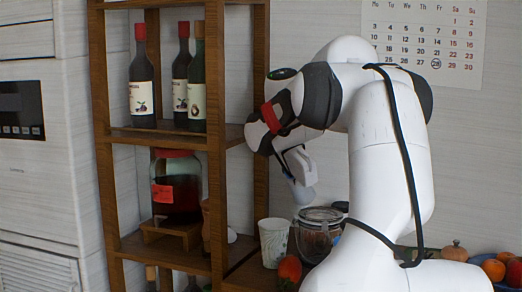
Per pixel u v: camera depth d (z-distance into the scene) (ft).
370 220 2.247
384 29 4.433
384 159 2.263
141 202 6.211
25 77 4.866
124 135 4.840
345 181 5.134
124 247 5.400
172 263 5.069
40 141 5.079
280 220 4.620
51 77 4.735
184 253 5.277
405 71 2.727
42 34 4.639
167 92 5.536
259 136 3.769
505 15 3.999
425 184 2.282
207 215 5.162
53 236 5.484
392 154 2.258
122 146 5.634
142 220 6.304
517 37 4.029
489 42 4.139
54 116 4.889
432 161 4.727
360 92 2.395
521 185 4.476
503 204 4.603
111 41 5.114
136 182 5.975
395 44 4.447
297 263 4.235
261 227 4.435
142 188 6.131
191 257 5.194
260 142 3.800
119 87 5.386
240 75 5.146
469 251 4.891
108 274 5.463
